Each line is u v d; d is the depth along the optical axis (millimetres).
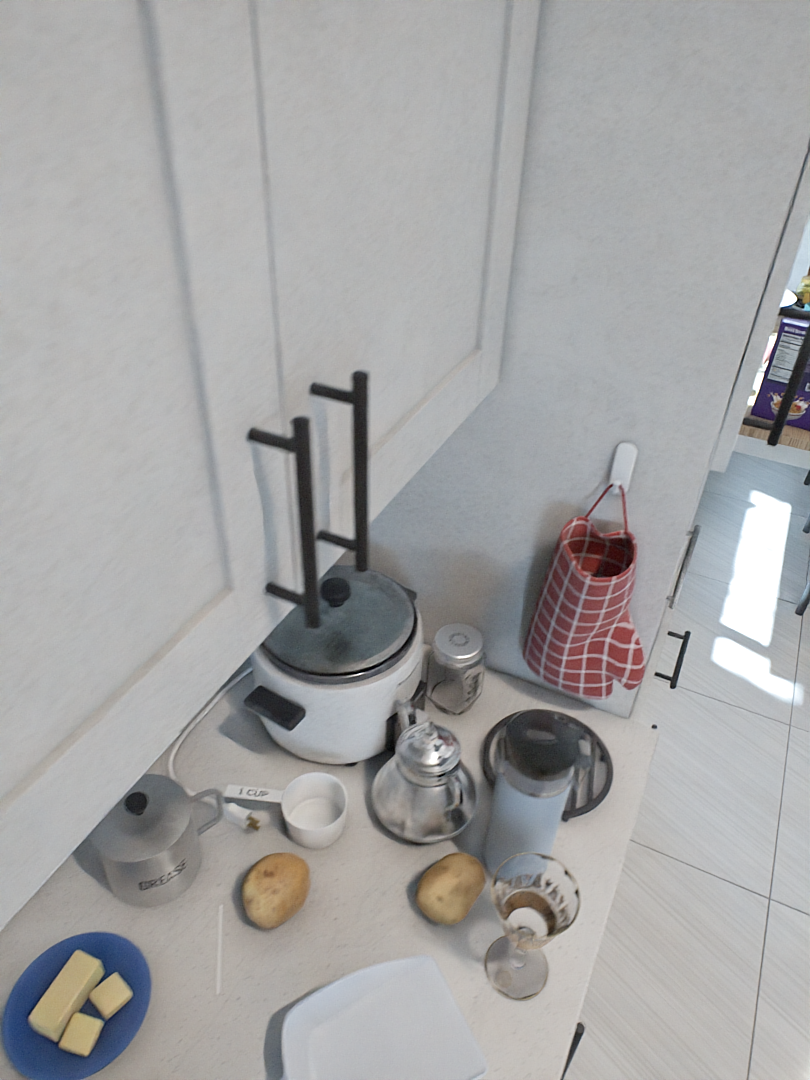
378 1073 758
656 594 1005
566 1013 823
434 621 1224
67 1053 771
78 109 311
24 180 299
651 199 753
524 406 942
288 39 402
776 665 2502
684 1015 1661
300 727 1011
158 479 425
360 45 477
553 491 990
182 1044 789
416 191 605
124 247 354
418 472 1073
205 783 1038
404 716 1010
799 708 2359
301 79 422
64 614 390
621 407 886
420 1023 781
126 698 445
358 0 461
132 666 454
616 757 1090
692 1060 1592
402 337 663
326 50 434
